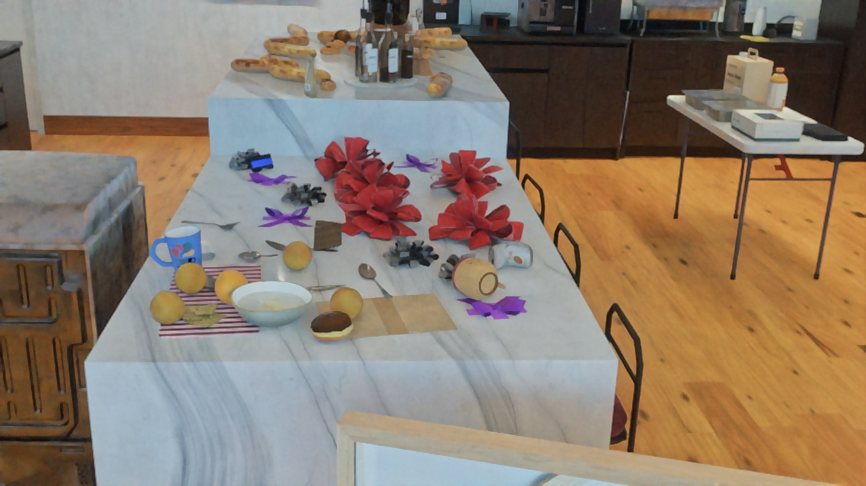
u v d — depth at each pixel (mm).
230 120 3529
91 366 1958
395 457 1493
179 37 7188
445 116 3580
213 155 3560
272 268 2485
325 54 4564
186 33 7181
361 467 1494
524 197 3166
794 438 3404
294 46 4415
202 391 1995
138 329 2111
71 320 2622
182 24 7157
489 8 7277
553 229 5545
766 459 3266
